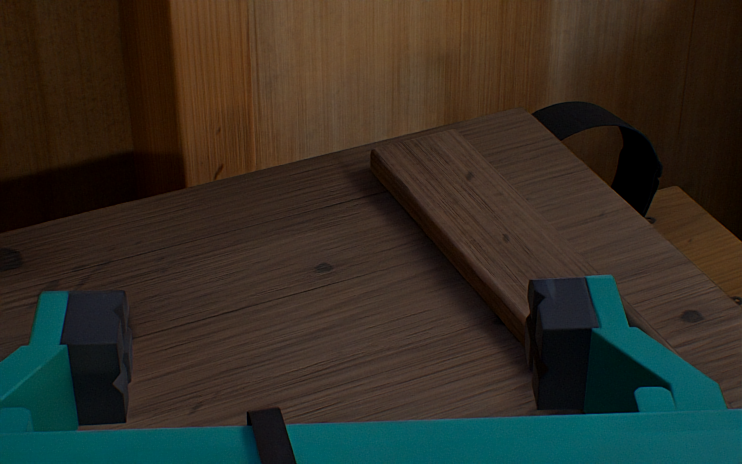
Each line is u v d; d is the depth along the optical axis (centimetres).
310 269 52.6
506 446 22.1
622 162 80.3
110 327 25.9
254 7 80.4
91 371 25.9
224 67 71.2
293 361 48.6
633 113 95.9
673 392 24.2
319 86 84.8
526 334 27.9
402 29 85.2
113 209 55.6
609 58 92.7
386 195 56.4
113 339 25.6
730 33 95.9
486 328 49.9
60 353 25.4
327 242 53.9
